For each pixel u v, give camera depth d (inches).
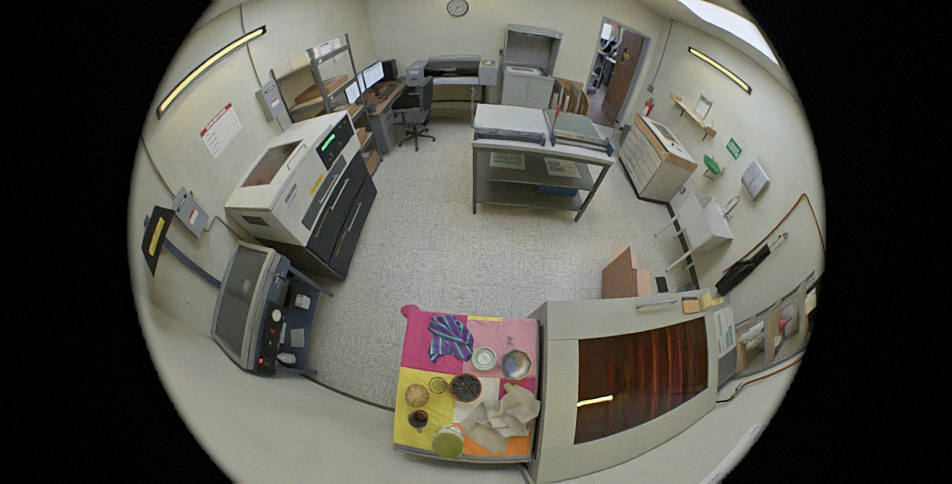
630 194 101.27
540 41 96.36
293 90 54.98
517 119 70.05
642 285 65.24
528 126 67.63
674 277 74.06
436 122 132.19
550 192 87.12
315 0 36.65
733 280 42.61
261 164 49.46
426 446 21.30
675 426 15.33
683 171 74.87
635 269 70.21
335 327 63.39
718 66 31.15
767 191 24.81
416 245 82.74
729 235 47.32
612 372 27.24
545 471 16.18
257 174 48.41
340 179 63.89
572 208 83.94
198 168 21.55
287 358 43.61
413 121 100.79
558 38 83.21
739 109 30.55
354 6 63.39
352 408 39.33
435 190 98.23
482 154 81.29
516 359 29.48
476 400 26.16
